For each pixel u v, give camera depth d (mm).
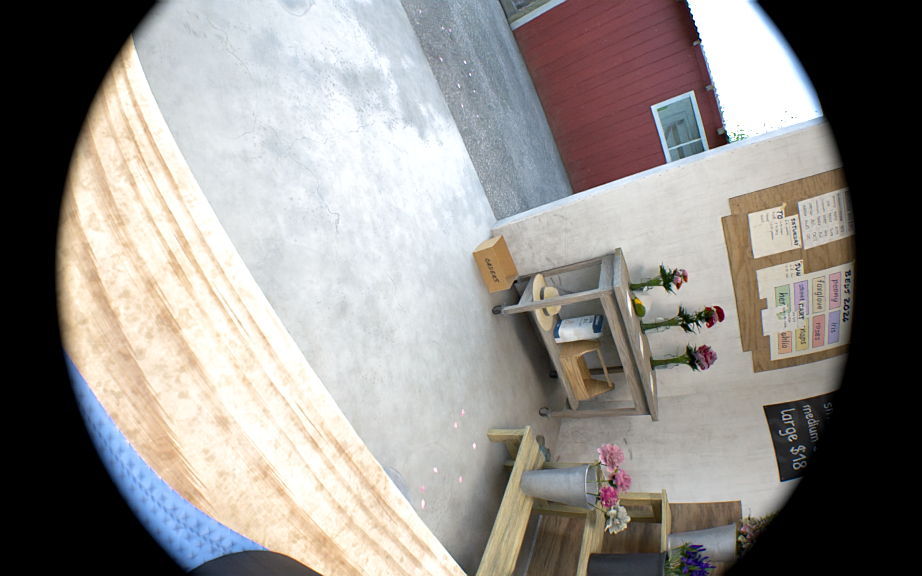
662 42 4007
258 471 158
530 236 2474
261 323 178
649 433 2399
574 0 4181
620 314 1899
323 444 191
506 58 4040
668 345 2415
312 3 1514
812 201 1645
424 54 2328
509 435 1846
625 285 1962
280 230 1169
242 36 1171
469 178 2462
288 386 183
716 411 2275
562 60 4583
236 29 1153
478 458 1810
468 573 1528
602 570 1303
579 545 1923
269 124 1212
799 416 1874
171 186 153
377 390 1364
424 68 2281
